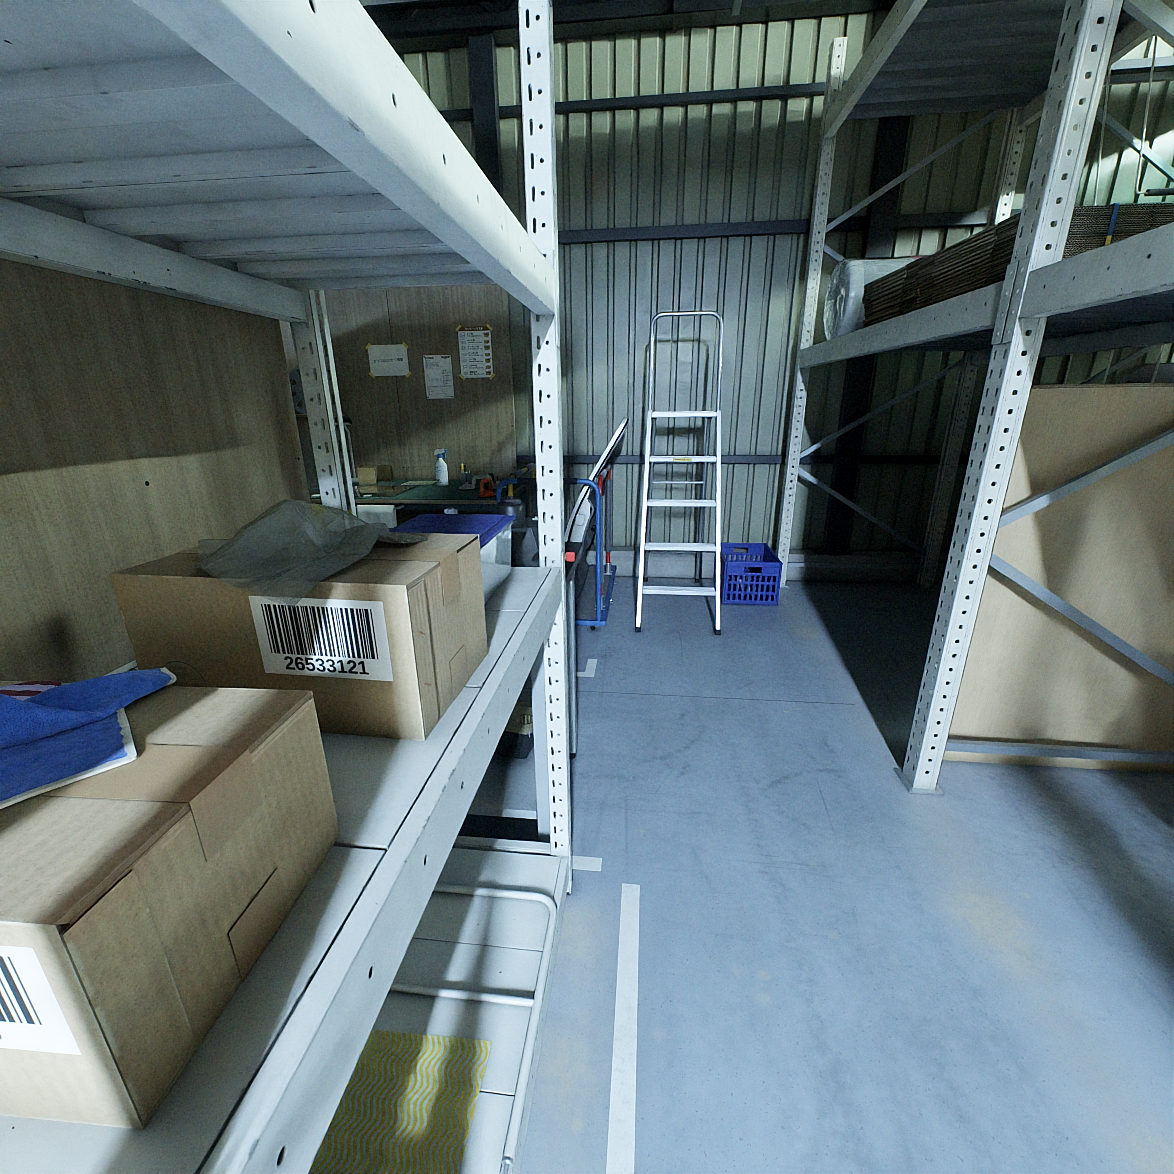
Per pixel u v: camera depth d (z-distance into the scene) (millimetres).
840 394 3844
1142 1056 1140
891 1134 1023
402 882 433
